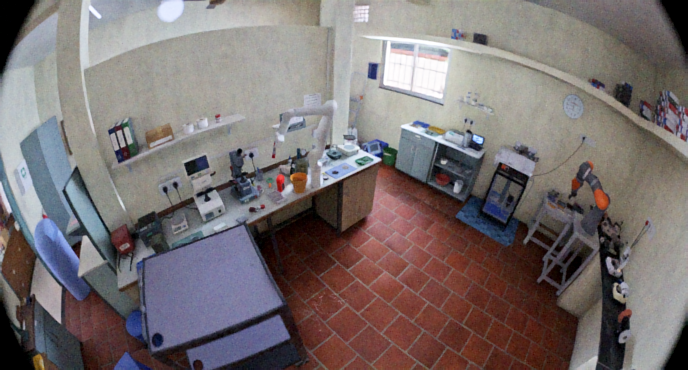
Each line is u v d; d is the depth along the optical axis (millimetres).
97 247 829
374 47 3586
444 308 1809
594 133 1609
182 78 1193
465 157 3225
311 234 2554
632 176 1213
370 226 2713
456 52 2656
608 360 393
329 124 1614
